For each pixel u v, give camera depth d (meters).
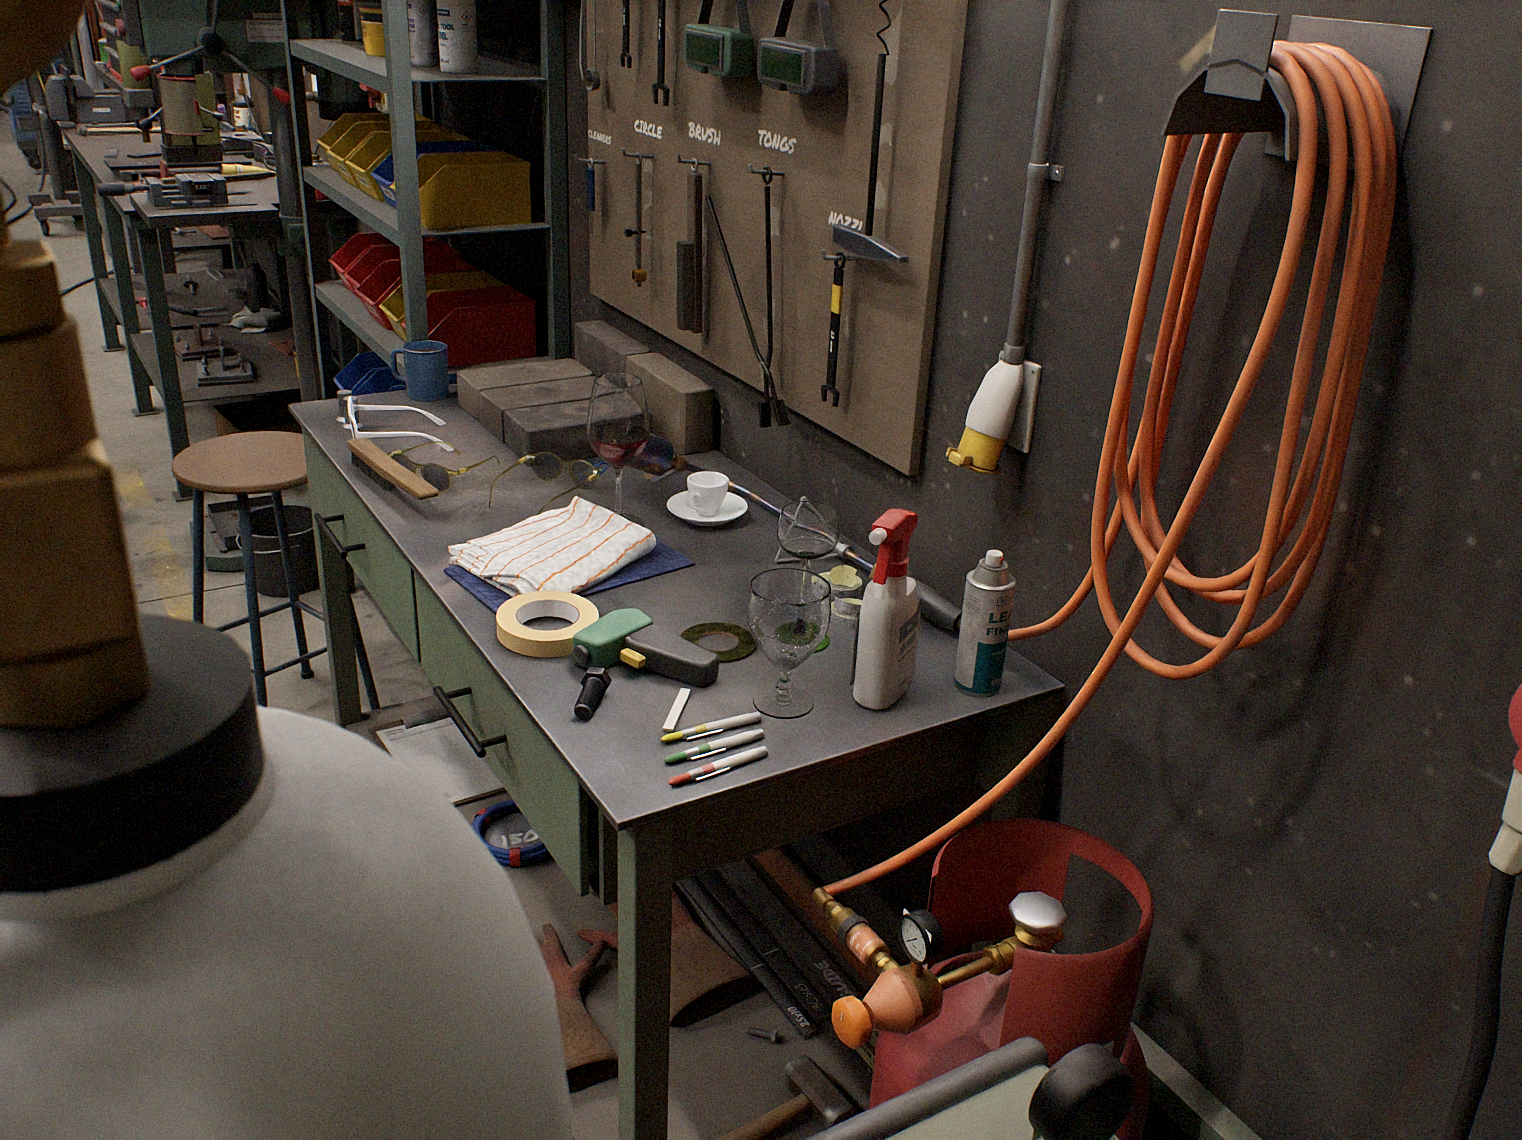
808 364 1.945
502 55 2.800
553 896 2.230
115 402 4.900
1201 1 1.264
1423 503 1.165
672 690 1.558
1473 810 1.180
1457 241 1.094
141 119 4.112
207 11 3.199
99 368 5.243
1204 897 1.489
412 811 0.357
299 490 4.246
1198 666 1.282
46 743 0.291
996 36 1.513
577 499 1.936
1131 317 1.257
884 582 1.467
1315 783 1.323
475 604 1.728
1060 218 1.480
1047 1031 1.340
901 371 1.751
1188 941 1.523
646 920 1.400
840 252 1.770
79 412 0.278
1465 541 1.138
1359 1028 1.336
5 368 0.262
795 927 2.173
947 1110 0.806
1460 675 1.166
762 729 1.492
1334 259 1.195
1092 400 1.490
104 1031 0.276
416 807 0.360
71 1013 0.276
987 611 1.529
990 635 1.543
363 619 3.494
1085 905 1.672
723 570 1.858
